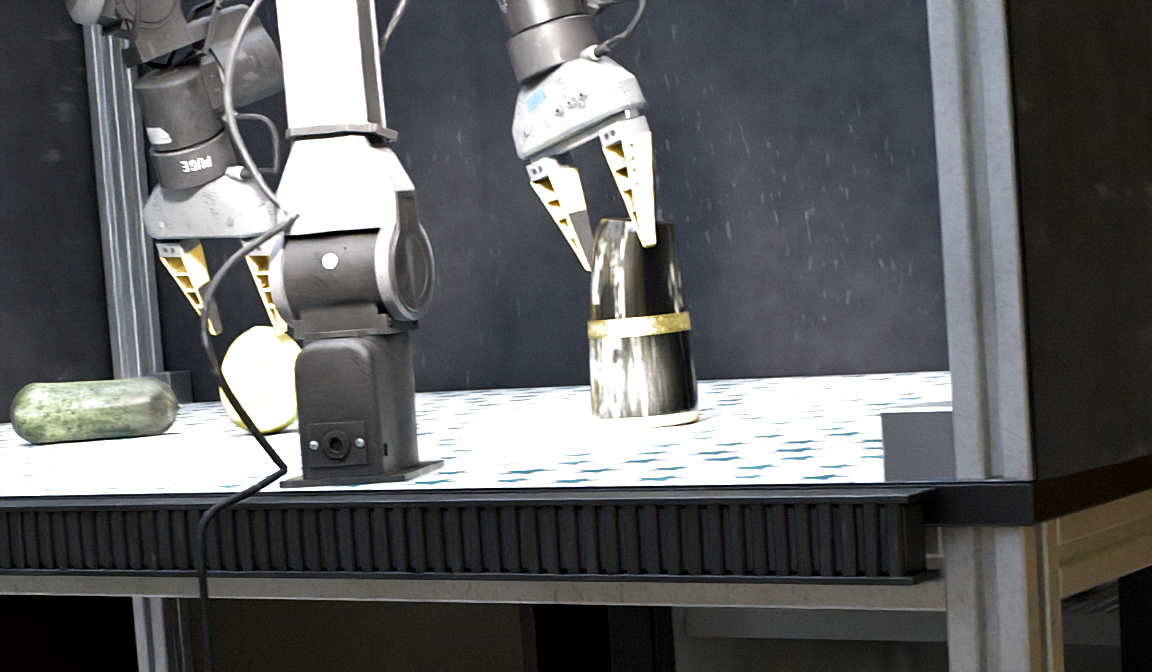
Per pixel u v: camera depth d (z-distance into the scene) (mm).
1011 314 1203
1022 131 1189
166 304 2779
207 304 1470
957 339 1222
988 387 1226
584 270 2453
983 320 1222
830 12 2246
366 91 1500
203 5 1964
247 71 1955
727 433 1675
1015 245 1197
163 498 1545
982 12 1188
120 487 1623
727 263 2355
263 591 1526
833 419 1731
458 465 1580
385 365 1506
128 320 2749
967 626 1253
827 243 2284
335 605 3617
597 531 1331
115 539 1537
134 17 1914
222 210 1974
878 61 2225
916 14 2197
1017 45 1184
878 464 1360
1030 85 1193
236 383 2042
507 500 1358
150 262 2761
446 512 1389
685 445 1599
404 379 1525
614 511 1321
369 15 1504
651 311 1773
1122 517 1331
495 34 2464
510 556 1364
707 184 2354
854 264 2269
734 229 2346
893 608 1277
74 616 3610
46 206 2700
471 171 2513
